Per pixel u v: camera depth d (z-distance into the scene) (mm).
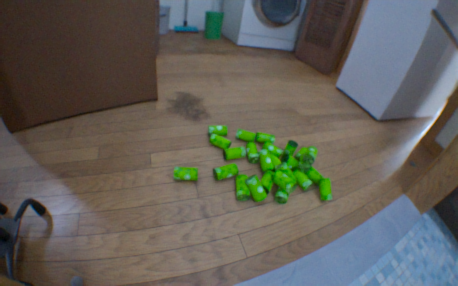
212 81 944
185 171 467
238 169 540
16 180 356
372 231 420
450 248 362
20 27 317
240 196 450
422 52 655
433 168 438
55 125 545
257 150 575
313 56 1409
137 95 679
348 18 1069
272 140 620
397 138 846
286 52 1708
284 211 455
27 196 338
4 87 374
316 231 419
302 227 425
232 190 484
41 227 300
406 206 494
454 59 820
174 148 563
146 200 421
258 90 943
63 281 239
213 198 458
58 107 532
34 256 249
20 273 209
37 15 331
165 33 1652
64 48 437
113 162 484
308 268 344
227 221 417
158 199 430
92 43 479
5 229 221
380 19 781
